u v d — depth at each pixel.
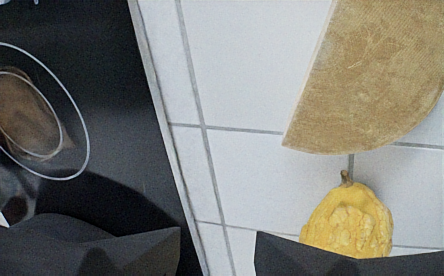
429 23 0.174
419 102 0.201
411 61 0.189
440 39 0.177
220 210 0.346
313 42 0.232
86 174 0.367
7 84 0.330
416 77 0.193
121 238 0.098
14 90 0.331
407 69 0.192
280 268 0.095
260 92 0.264
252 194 0.321
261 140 0.287
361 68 0.200
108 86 0.294
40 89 0.320
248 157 0.300
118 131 0.319
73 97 0.313
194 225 0.363
